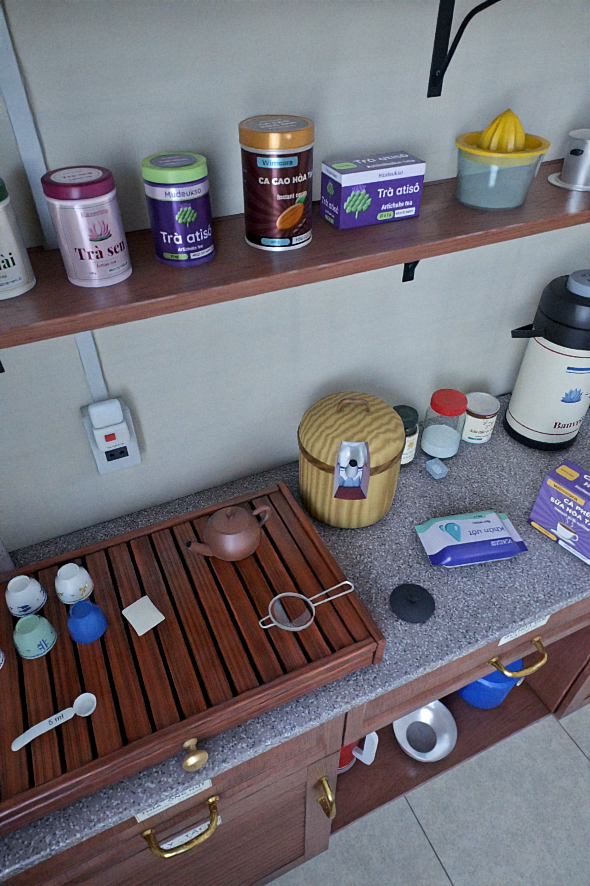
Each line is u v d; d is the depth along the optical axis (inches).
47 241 29.29
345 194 29.85
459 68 33.53
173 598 35.15
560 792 58.79
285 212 27.81
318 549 37.22
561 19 34.40
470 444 48.68
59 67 25.75
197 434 41.86
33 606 33.81
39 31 24.75
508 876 53.63
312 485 40.17
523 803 58.06
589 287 40.12
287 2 27.93
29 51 25.01
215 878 43.38
